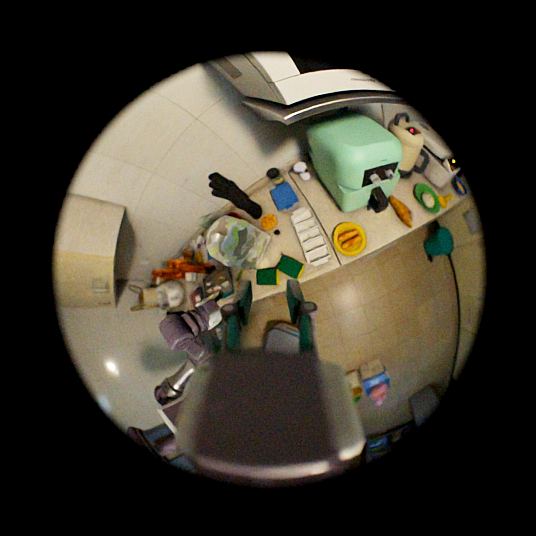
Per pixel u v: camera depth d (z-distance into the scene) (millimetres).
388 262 985
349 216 481
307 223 562
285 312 1443
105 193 226
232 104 216
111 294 486
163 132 205
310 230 546
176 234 798
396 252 943
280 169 597
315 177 553
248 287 132
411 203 331
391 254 970
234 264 509
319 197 543
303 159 556
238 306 113
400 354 793
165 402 266
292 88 66
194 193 571
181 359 1157
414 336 745
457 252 383
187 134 269
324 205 532
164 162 328
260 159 519
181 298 923
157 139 216
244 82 86
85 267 193
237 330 94
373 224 432
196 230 863
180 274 907
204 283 830
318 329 1265
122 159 178
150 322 1044
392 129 161
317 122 240
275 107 126
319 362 54
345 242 467
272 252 635
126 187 299
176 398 318
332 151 249
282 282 603
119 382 389
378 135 158
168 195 495
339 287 1208
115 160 154
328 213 524
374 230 431
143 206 455
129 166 230
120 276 825
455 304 449
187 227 790
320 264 532
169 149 288
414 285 822
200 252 898
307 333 79
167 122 176
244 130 346
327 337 1213
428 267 734
